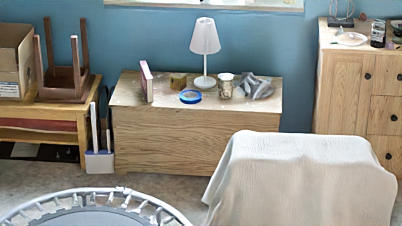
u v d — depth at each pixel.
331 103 4.028
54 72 4.397
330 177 2.749
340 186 2.769
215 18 4.271
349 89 3.978
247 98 4.109
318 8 4.185
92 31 4.381
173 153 4.193
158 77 4.318
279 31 4.273
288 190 2.782
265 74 4.411
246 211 2.822
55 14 4.351
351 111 4.040
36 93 4.279
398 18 4.170
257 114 3.996
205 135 4.117
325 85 3.971
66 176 4.283
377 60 3.875
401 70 3.890
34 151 4.480
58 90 4.166
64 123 4.371
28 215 3.977
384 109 4.007
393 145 4.107
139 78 4.307
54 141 4.318
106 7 4.301
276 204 2.801
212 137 4.119
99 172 4.299
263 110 3.998
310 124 4.543
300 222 2.825
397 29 4.029
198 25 4.048
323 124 4.085
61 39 4.424
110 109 4.623
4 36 4.355
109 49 4.427
